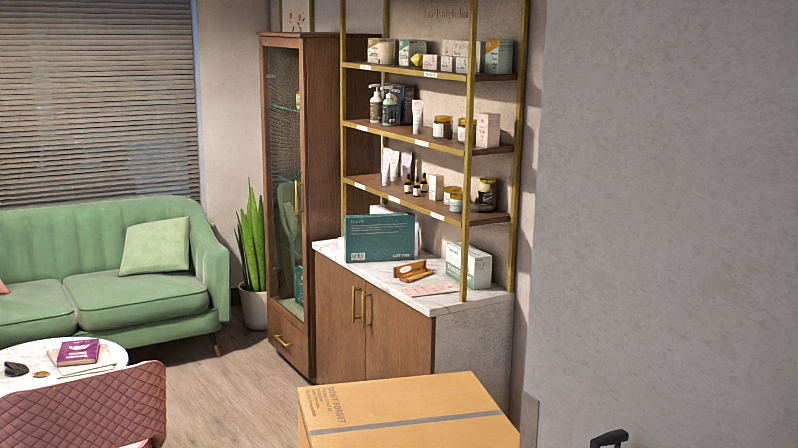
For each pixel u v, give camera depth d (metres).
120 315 3.838
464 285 2.830
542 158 1.184
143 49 4.445
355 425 2.352
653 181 1.004
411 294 2.905
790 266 0.853
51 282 4.124
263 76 3.863
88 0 4.237
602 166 1.079
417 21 3.315
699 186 0.944
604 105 1.062
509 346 3.010
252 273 4.543
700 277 0.959
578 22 1.085
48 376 3.061
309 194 3.591
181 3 4.493
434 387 2.602
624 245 1.061
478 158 3.055
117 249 4.401
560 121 1.140
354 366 3.389
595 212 1.101
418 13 3.301
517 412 3.042
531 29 2.708
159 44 4.483
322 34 3.444
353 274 3.289
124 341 3.903
